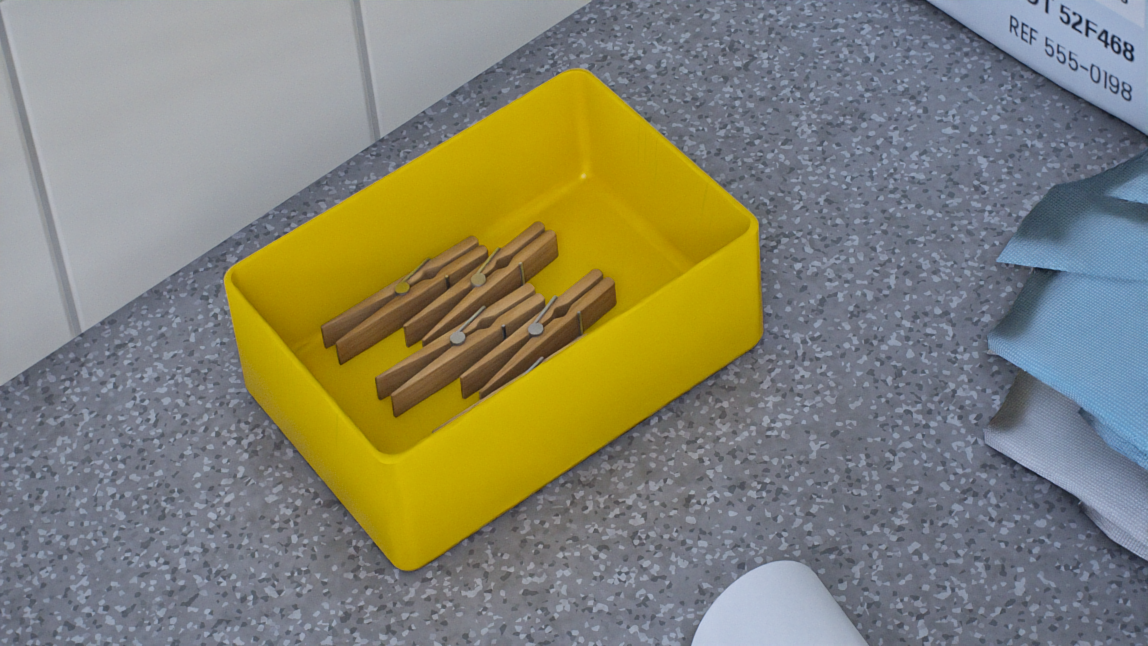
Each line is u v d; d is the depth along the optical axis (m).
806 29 1.101
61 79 0.955
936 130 1.047
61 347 1.008
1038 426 0.923
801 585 0.820
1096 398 0.876
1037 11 1.044
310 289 0.979
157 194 1.009
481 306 0.987
